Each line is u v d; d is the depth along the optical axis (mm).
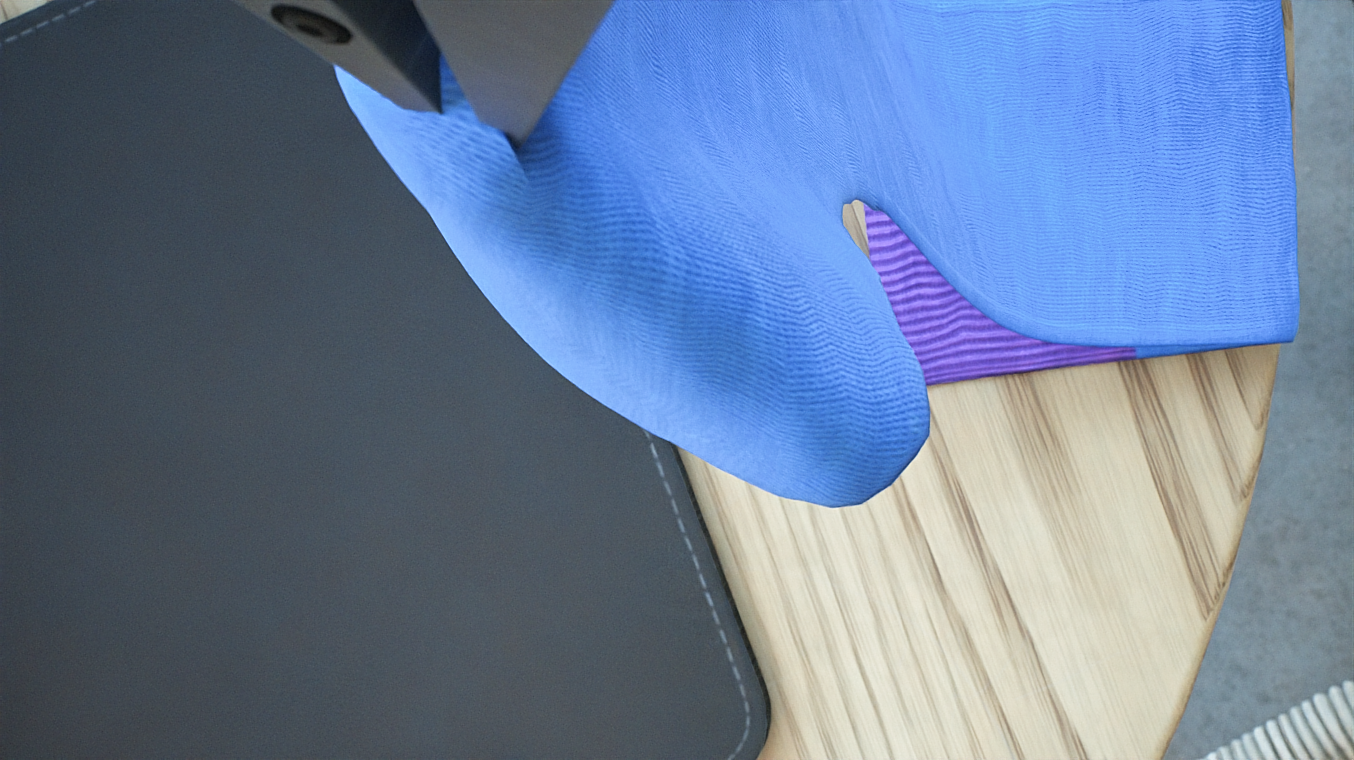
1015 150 361
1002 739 388
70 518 428
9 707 438
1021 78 363
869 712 394
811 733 398
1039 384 376
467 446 402
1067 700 384
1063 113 362
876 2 350
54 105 414
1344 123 1057
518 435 399
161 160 410
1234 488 370
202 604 423
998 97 362
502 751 411
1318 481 1088
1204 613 375
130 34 407
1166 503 373
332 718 419
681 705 399
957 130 355
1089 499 377
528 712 408
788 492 189
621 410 207
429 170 158
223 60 403
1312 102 1059
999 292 344
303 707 421
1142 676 379
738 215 184
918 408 187
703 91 216
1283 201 354
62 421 425
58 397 424
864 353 185
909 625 389
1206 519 372
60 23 411
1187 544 373
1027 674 385
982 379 378
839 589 392
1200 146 357
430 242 398
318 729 420
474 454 402
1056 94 362
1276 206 354
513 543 403
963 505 383
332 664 417
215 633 423
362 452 408
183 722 428
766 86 244
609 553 398
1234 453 369
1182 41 355
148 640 427
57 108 414
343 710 418
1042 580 381
